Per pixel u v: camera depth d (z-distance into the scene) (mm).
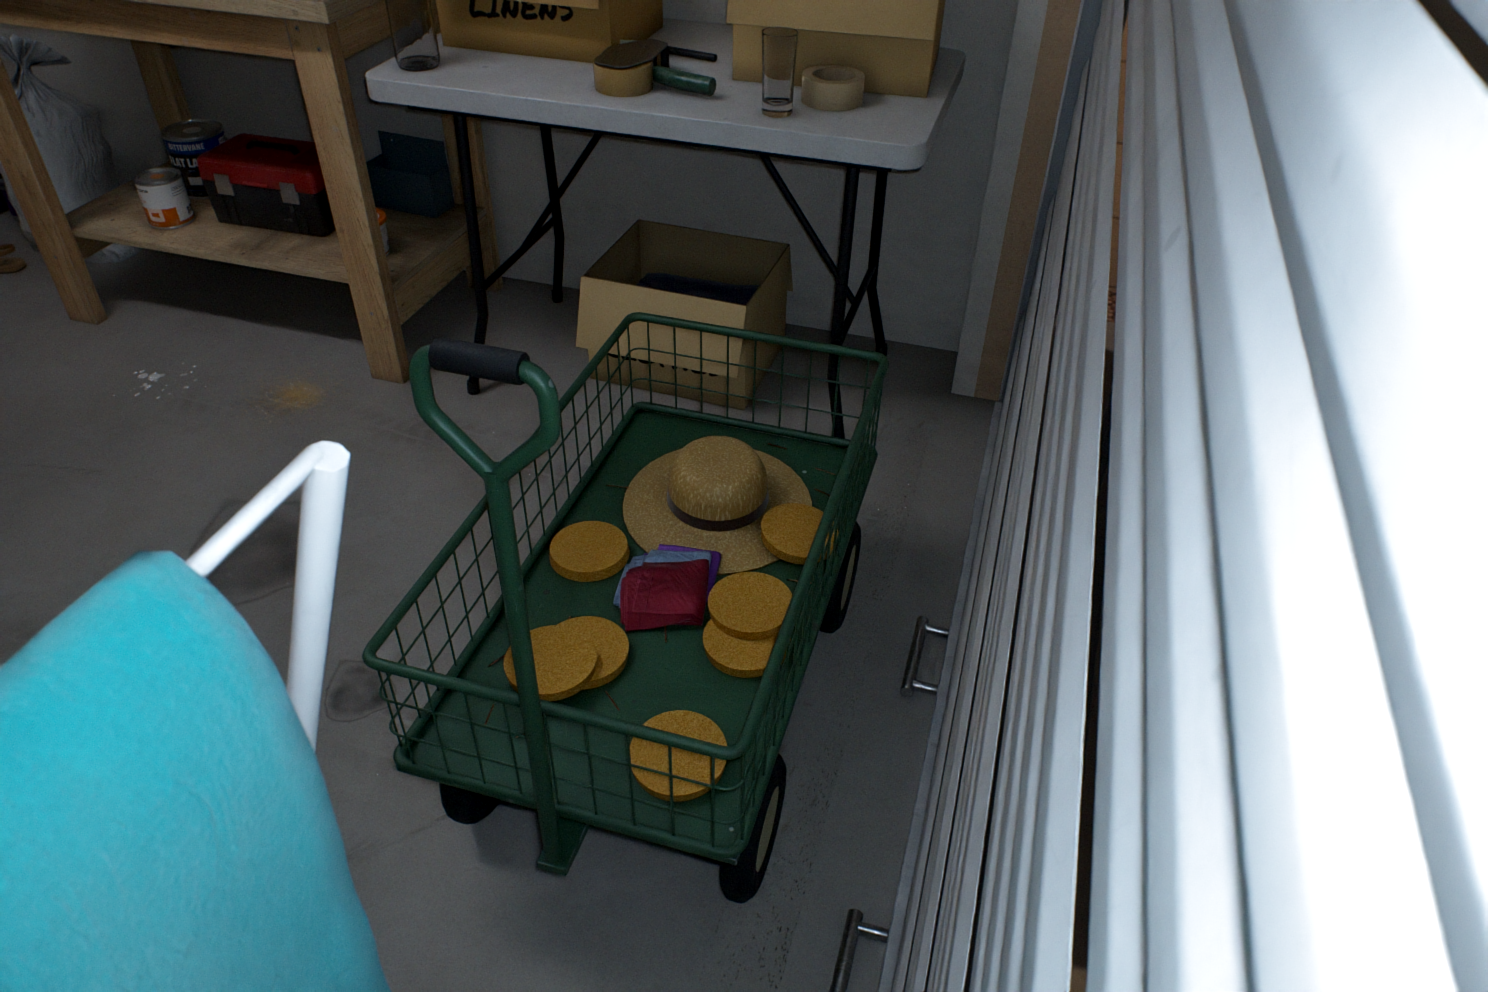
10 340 2645
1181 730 258
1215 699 250
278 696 309
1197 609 280
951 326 2661
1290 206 254
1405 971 132
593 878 1525
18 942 234
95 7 2134
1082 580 479
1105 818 328
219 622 287
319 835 345
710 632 1515
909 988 1017
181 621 276
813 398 2516
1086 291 771
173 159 2684
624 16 2106
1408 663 141
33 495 2173
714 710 1428
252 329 2712
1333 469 203
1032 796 476
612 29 2063
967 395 2539
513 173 2756
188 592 281
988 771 718
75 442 2318
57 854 243
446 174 2676
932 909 929
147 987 273
